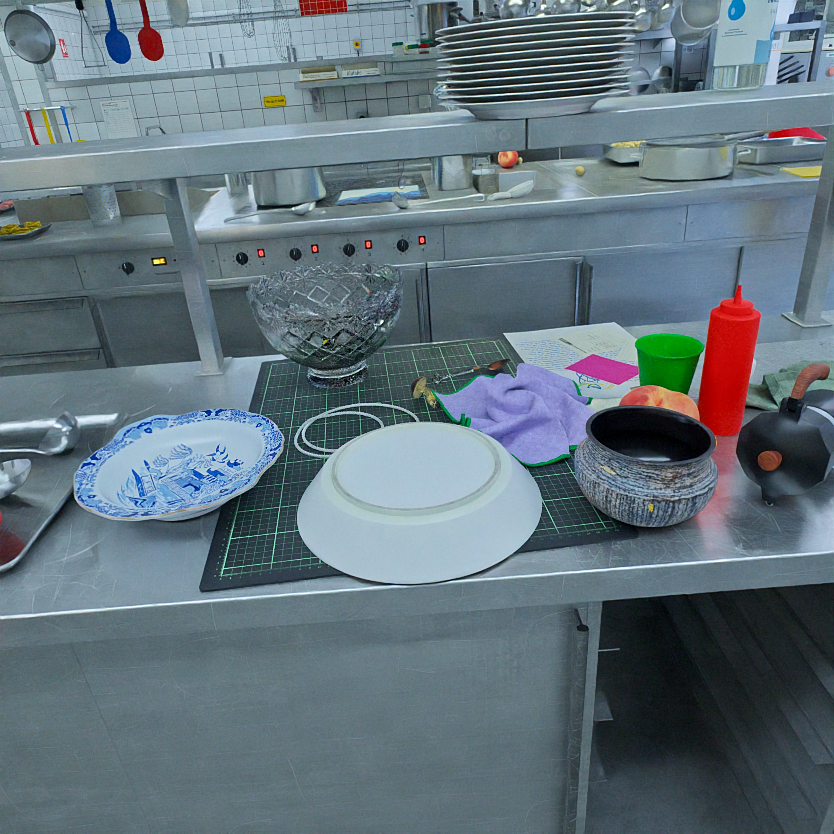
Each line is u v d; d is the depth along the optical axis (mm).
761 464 664
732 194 2181
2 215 2814
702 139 2567
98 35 8468
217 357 1153
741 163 2599
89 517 780
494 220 2196
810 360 1017
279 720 754
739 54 1018
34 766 807
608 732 1271
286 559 679
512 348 1148
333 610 645
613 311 2409
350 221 2181
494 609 688
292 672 720
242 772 794
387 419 943
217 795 813
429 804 835
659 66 4730
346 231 2196
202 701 736
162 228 2249
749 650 1047
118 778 823
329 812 835
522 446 838
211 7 8369
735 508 705
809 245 1121
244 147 867
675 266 2340
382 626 693
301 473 828
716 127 874
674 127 873
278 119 4805
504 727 772
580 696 705
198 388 1100
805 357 1029
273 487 804
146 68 8655
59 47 7654
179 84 4681
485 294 2341
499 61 810
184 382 1127
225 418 877
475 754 793
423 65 4323
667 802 1143
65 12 7830
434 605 647
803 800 952
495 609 688
